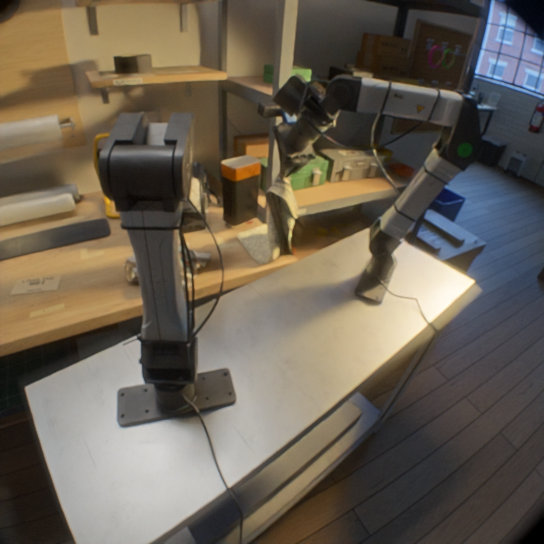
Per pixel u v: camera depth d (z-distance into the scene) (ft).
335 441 3.957
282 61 2.643
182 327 1.459
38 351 4.231
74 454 1.516
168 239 1.228
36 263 2.813
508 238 9.410
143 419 1.661
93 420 1.665
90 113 3.479
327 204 3.942
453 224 6.806
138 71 2.950
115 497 1.383
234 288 3.119
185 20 3.315
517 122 13.754
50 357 4.170
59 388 1.794
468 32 4.982
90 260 2.882
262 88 3.206
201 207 1.844
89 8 2.836
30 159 3.454
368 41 4.153
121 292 2.578
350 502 3.908
